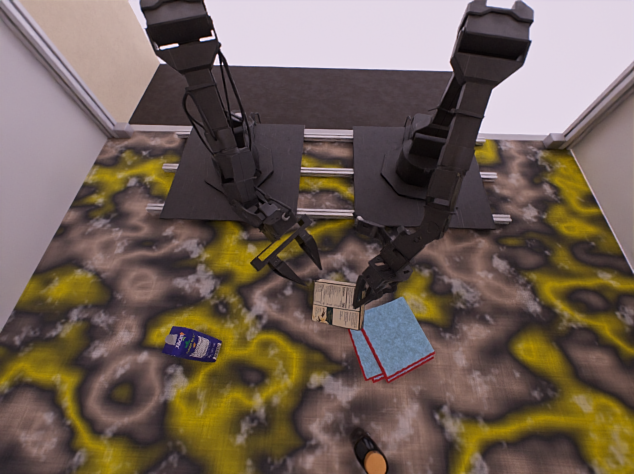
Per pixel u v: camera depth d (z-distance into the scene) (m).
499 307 0.670
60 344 0.638
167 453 0.543
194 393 0.590
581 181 0.844
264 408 0.576
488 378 0.599
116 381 0.602
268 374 0.606
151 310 0.672
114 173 0.873
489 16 0.416
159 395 0.589
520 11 0.411
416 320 0.647
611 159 0.773
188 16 0.422
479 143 0.910
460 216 0.759
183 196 0.797
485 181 0.847
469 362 0.614
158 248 0.750
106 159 0.900
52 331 0.651
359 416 0.569
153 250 0.747
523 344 0.630
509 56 0.421
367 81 2.356
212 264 0.727
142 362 0.619
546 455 0.537
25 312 0.672
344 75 2.397
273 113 2.178
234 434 0.556
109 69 1.940
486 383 0.595
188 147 0.886
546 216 0.788
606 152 0.788
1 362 0.621
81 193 0.837
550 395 0.583
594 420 0.563
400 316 0.652
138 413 0.574
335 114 2.168
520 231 0.766
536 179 0.849
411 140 0.782
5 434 0.559
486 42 0.412
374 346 0.622
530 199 0.815
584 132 0.842
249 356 0.623
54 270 0.722
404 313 0.653
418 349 0.619
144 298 0.686
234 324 0.656
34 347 0.635
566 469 0.527
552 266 0.717
